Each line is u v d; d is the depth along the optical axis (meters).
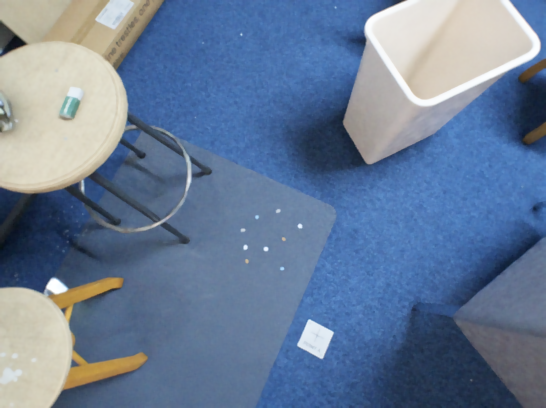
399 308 1.128
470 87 0.771
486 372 1.078
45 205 1.226
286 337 1.109
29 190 0.570
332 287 1.146
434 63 1.126
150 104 1.322
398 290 1.142
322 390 1.070
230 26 1.407
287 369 1.085
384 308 1.128
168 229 1.023
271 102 1.319
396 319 1.119
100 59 0.625
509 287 0.751
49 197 1.233
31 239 1.196
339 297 1.138
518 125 1.286
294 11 1.423
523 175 1.237
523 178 1.235
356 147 1.270
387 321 1.118
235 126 1.296
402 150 1.266
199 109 1.315
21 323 0.696
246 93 1.330
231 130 1.292
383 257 1.169
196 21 1.415
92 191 1.237
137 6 1.316
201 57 1.372
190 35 1.398
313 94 1.326
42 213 1.219
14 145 0.581
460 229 1.191
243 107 1.315
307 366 1.087
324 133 1.285
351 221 1.201
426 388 1.068
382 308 1.128
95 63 0.620
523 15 1.408
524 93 1.319
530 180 1.232
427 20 0.926
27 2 1.256
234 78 1.347
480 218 1.200
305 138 1.281
